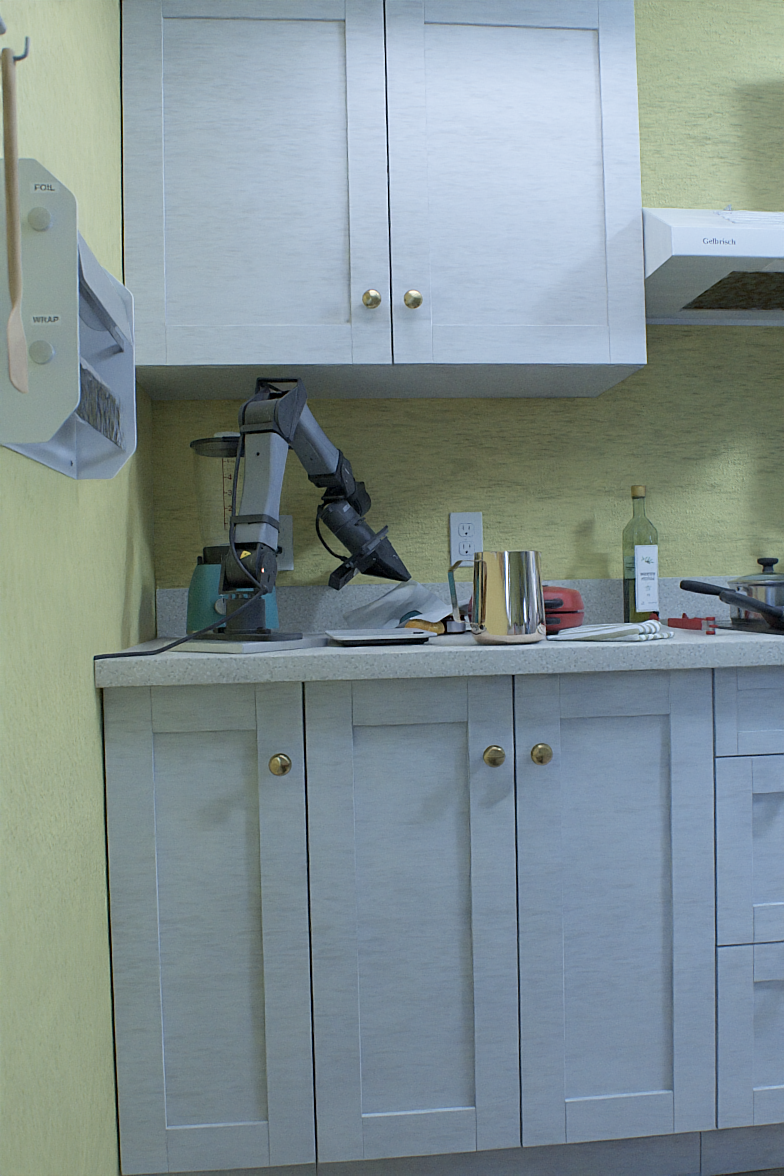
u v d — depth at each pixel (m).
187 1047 1.465
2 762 0.965
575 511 2.101
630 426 2.112
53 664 1.177
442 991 1.501
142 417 1.897
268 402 1.644
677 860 1.527
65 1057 1.167
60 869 1.180
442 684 1.491
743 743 1.536
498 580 1.519
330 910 1.476
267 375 1.808
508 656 1.459
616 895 1.526
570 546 2.101
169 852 1.462
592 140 1.781
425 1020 1.499
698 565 2.128
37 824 1.085
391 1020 1.494
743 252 1.668
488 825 1.498
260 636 1.517
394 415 2.064
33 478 1.106
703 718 1.530
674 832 1.526
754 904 1.547
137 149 1.697
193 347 1.708
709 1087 1.534
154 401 2.018
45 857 1.114
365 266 1.735
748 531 2.138
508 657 1.459
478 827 1.497
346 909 1.479
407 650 1.466
